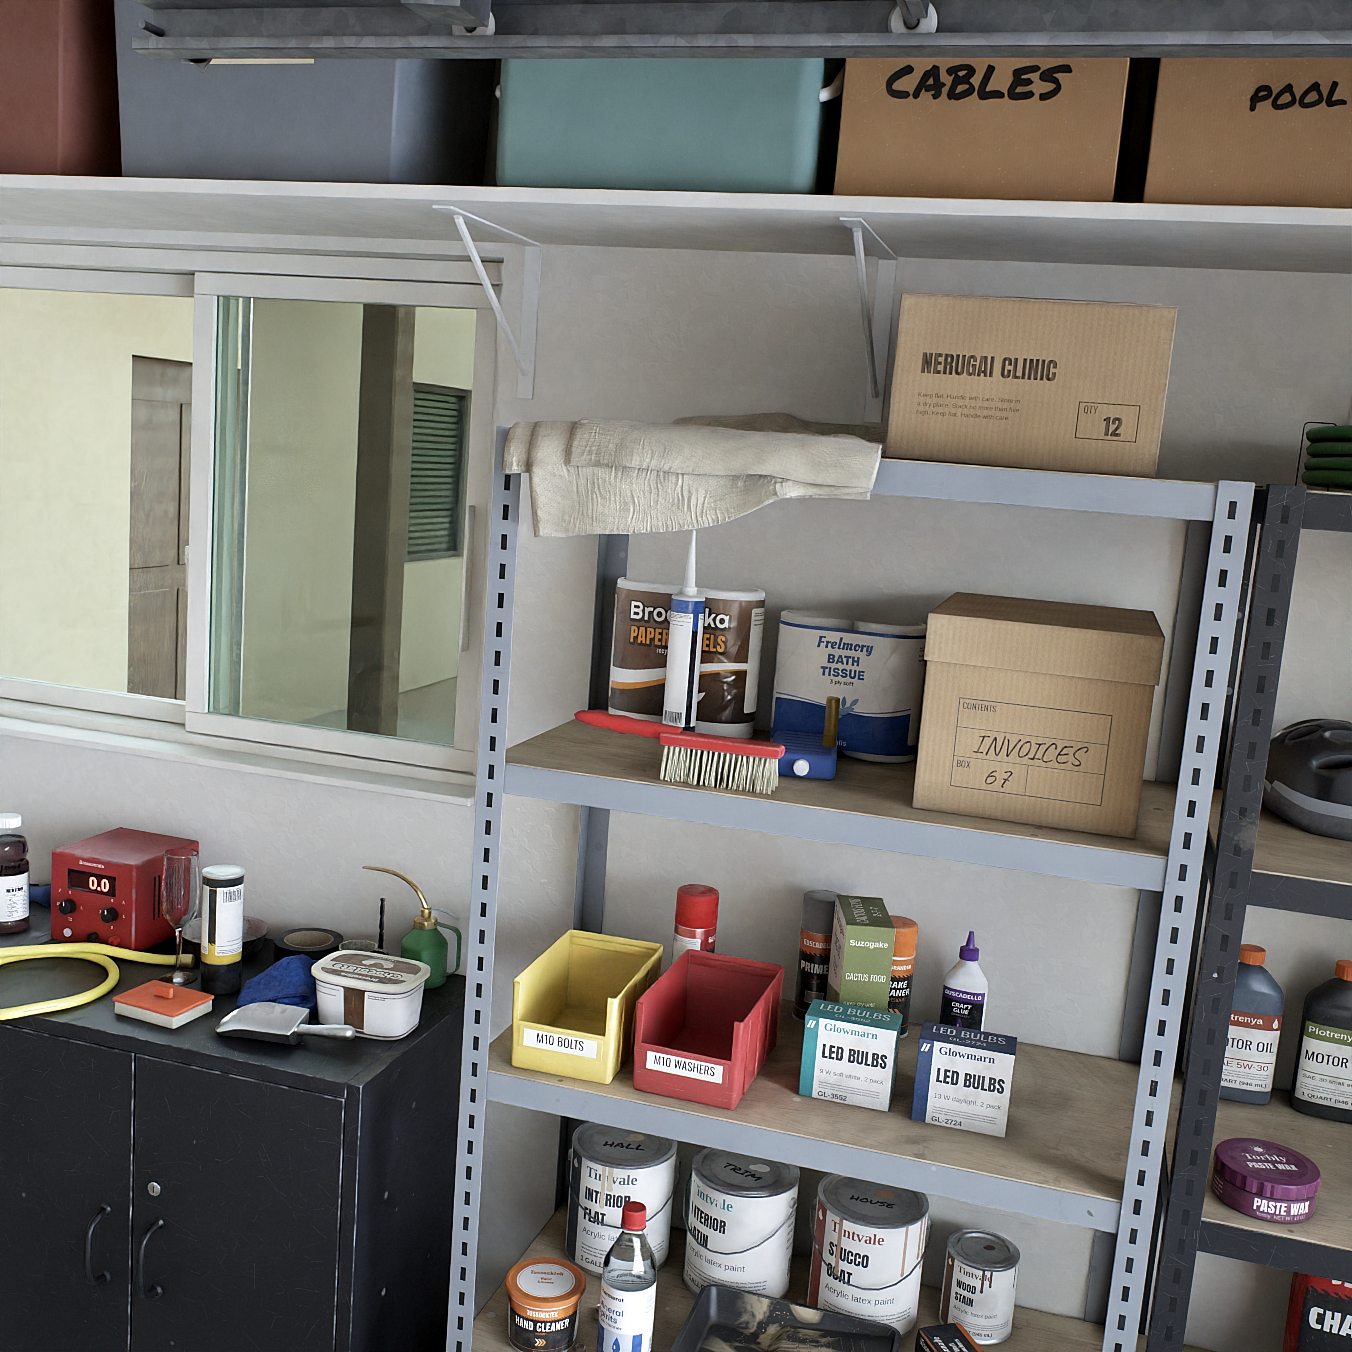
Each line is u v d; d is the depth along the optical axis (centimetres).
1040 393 168.8
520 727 235.7
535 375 226.9
